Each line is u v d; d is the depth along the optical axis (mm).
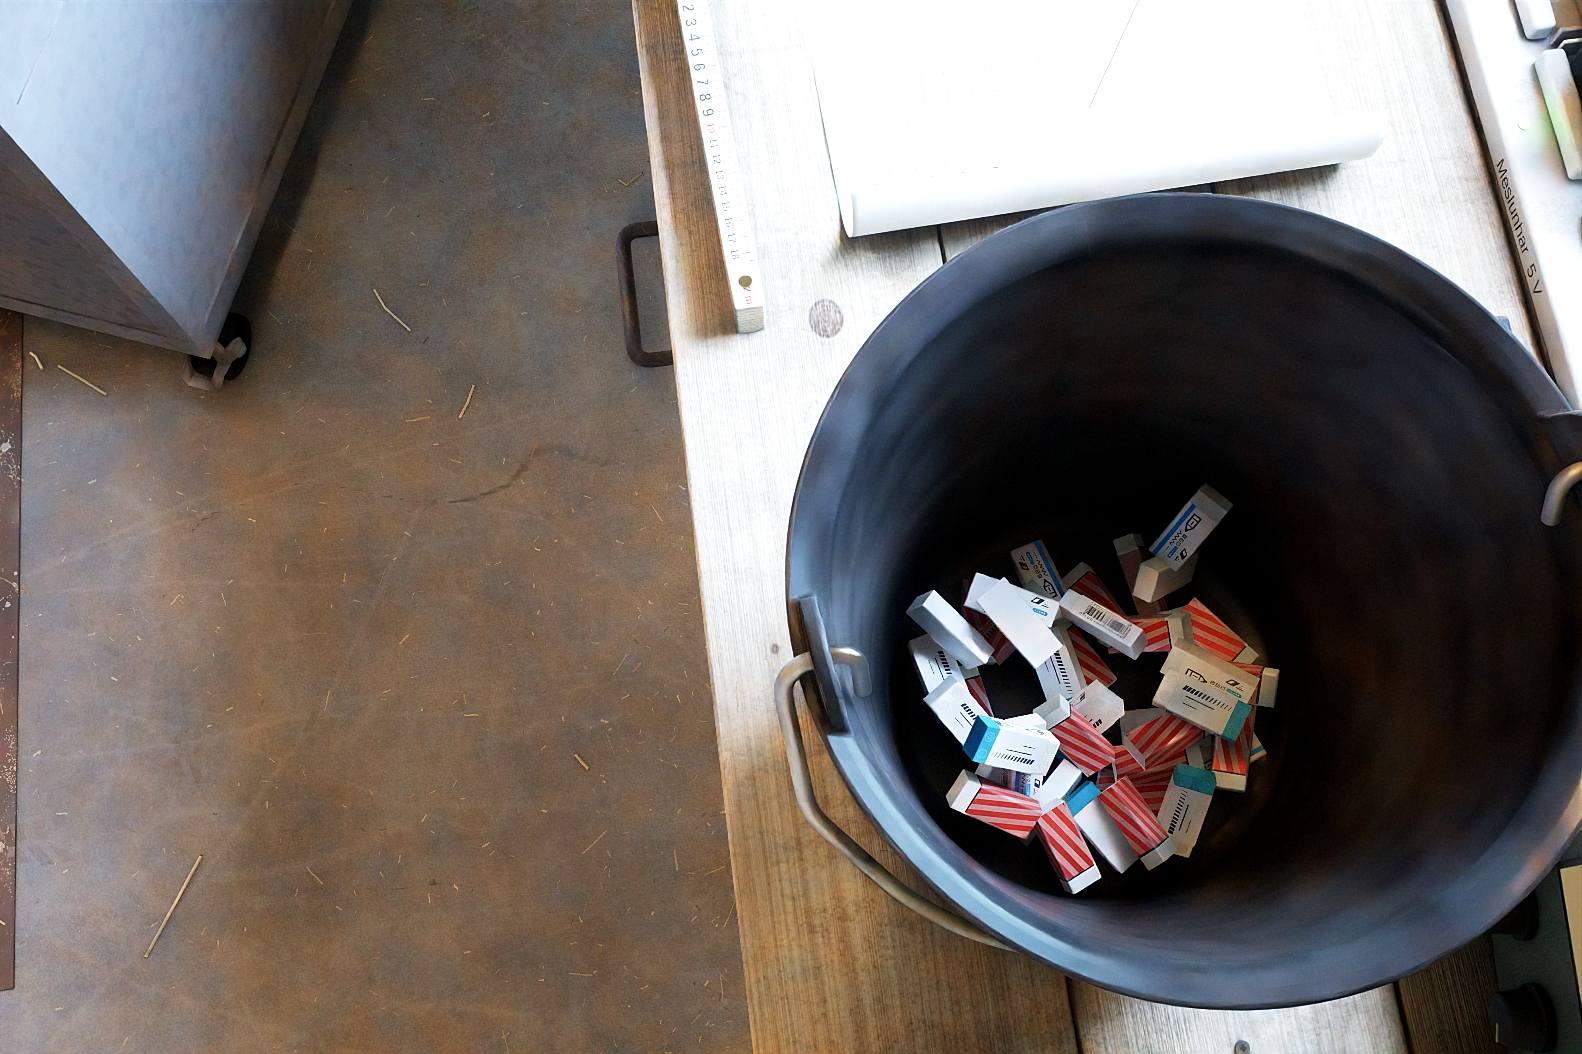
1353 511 723
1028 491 823
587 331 1716
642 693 1600
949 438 717
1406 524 692
